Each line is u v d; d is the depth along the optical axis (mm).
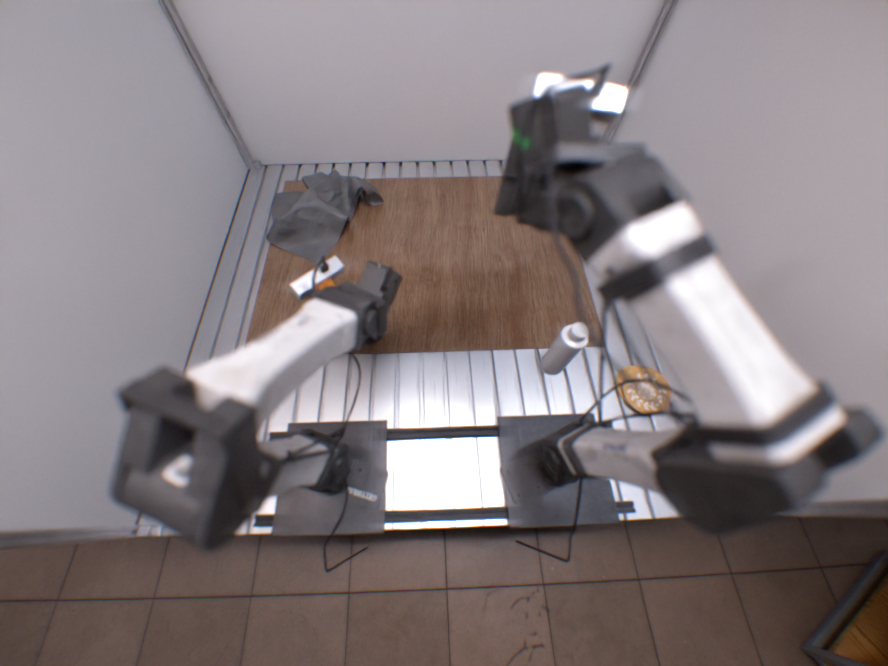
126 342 608
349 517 597
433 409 712
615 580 1151
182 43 762
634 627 1093
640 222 246
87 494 527
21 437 442
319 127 966
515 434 663
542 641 1077
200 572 1159
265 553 1186
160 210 695
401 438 668
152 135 677
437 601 1126
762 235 560
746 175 585
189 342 772
